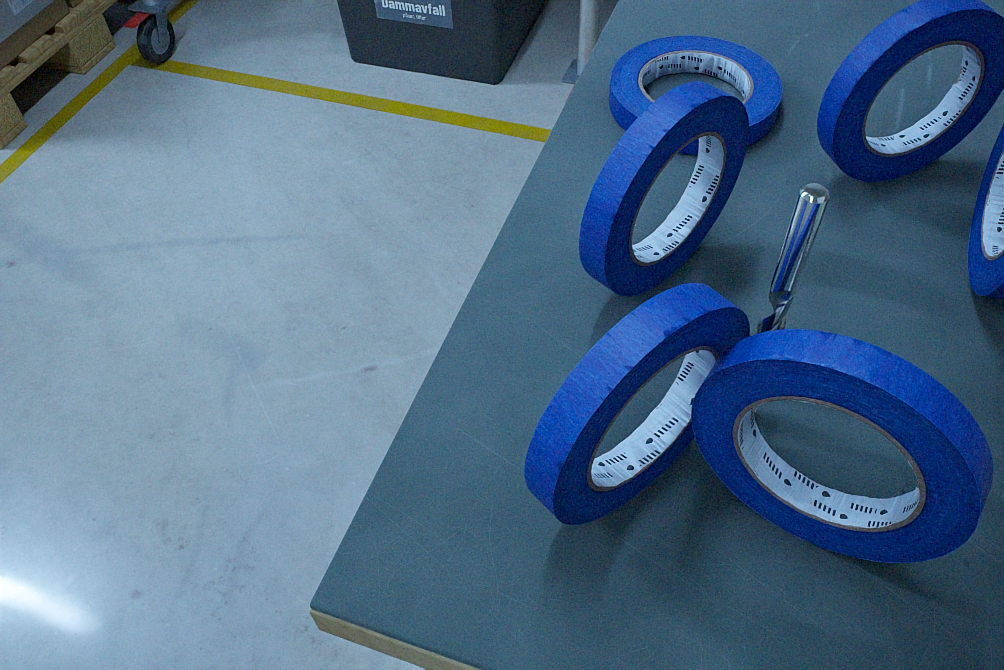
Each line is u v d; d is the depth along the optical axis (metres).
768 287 0.500
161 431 1.493
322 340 1.612
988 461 0.316
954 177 0.556
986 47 0.490
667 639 0.371
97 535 1.367
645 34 0.678
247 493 1.407
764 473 0.388
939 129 0.536
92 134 2.060
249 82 2.171
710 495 0.415
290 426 1.489
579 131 0.601
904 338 0.472
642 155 0.408
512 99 2.078
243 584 1.305
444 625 0.379
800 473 0.394
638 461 0.403
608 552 0.398
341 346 1.601
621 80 0.606
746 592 0.383
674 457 0.421
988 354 0.462
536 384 0.462
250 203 1.871
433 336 1.607
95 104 2.141
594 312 0.493
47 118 2.112
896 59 0.476
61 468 1.451
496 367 0.470
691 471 0.424
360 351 1.591
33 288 1.731
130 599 1.296
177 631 1.261
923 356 0.463
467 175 1.902
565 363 0.470
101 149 2.020
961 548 0.392
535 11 2.263
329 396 1.528
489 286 0.509
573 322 0.489
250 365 1.580
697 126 0.426
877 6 0.694
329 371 1.564
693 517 0.408
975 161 0.565
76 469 1.449
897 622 0.371
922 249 0.515
